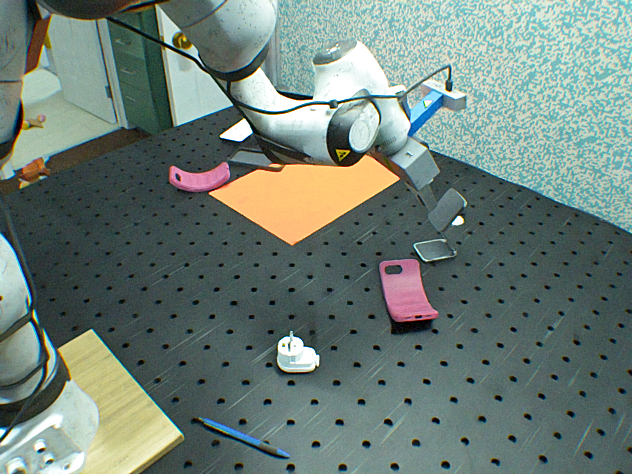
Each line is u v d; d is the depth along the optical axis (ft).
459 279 3.174
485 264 3.292
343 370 2.605
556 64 3.461
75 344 2.651
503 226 3.639
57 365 1.977
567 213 3.782
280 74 5.597
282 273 3.223
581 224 3.664
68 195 3.988
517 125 3.883
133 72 9.408
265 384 2.532
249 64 1.948
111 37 9.549
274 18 1.776
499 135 4.044
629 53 3.059
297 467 2.166
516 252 3.393
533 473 2.113
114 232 3.575
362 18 4.486
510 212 3.787
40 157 9.592
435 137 4.514
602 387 2.475
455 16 3.839
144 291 3.079
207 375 2.572
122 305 2.978
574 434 2.262
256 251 3.403
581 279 3.163
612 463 2.124
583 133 3.527
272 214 3.755
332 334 2.807
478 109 4.097
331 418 2.372
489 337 2.778
